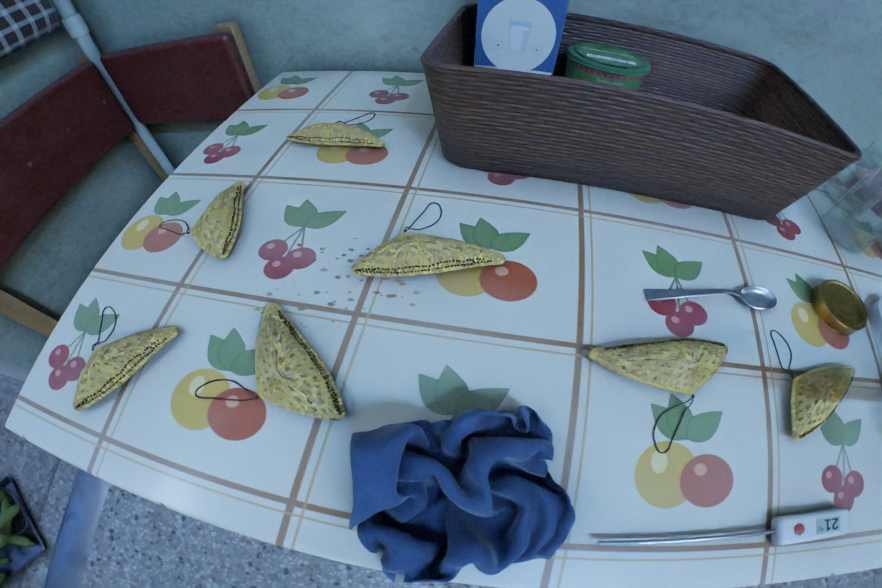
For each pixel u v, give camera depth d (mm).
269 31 474
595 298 296
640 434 237
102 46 486
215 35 437
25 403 237
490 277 307
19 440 847
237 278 307
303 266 313
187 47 451
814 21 290
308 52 510
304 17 449
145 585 664
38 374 252
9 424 225
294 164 389
